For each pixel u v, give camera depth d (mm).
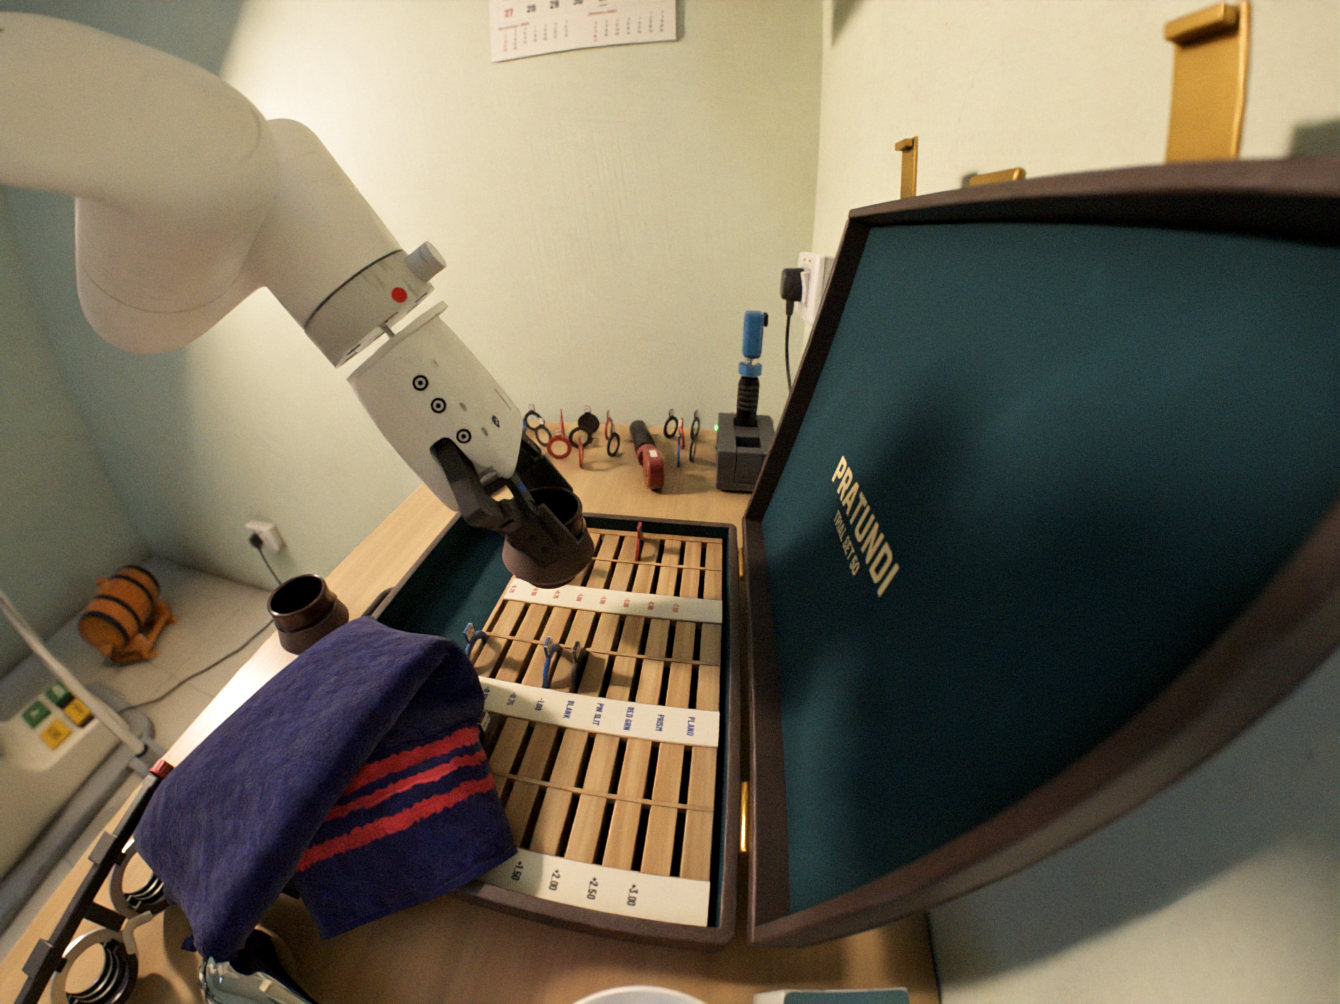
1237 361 52
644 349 781
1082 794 55
